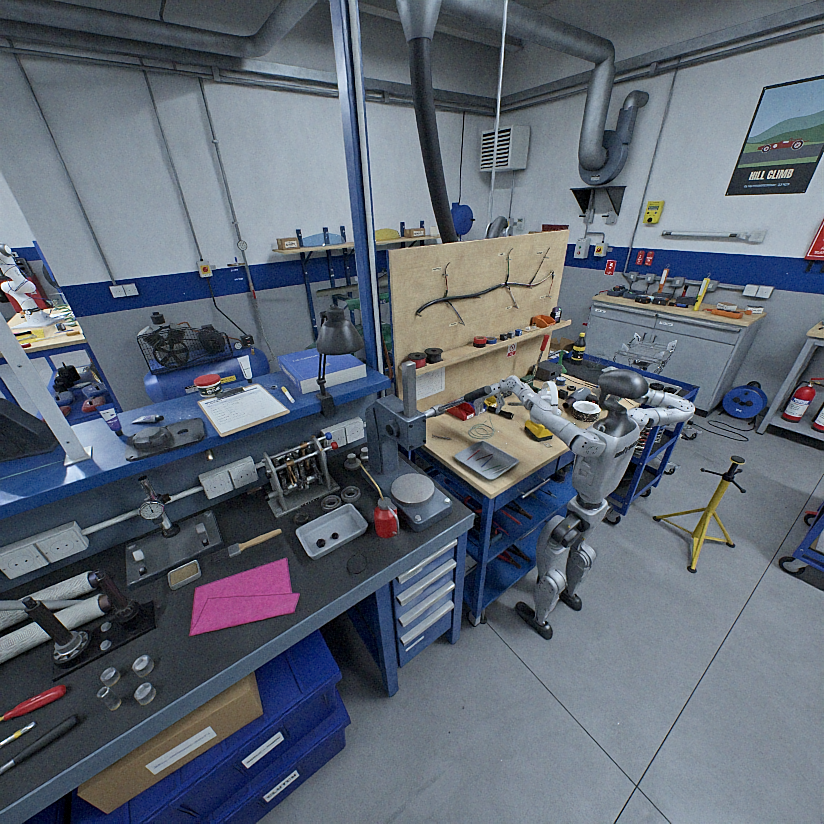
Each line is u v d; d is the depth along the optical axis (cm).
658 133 325.5
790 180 271.8
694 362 321.7
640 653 162.9
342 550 113.6
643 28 311.1
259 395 133.5
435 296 149.0
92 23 225.4
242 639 91.0
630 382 109.9
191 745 89.6
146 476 107.5
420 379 162.8
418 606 131.0
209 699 85.7
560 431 120.4
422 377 163.1
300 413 125.8
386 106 369.4
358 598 105.0
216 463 127.5
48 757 72.4
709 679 153.3
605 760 132.4
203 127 294.5
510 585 178.0
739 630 170.0
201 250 326.5
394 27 345.7
